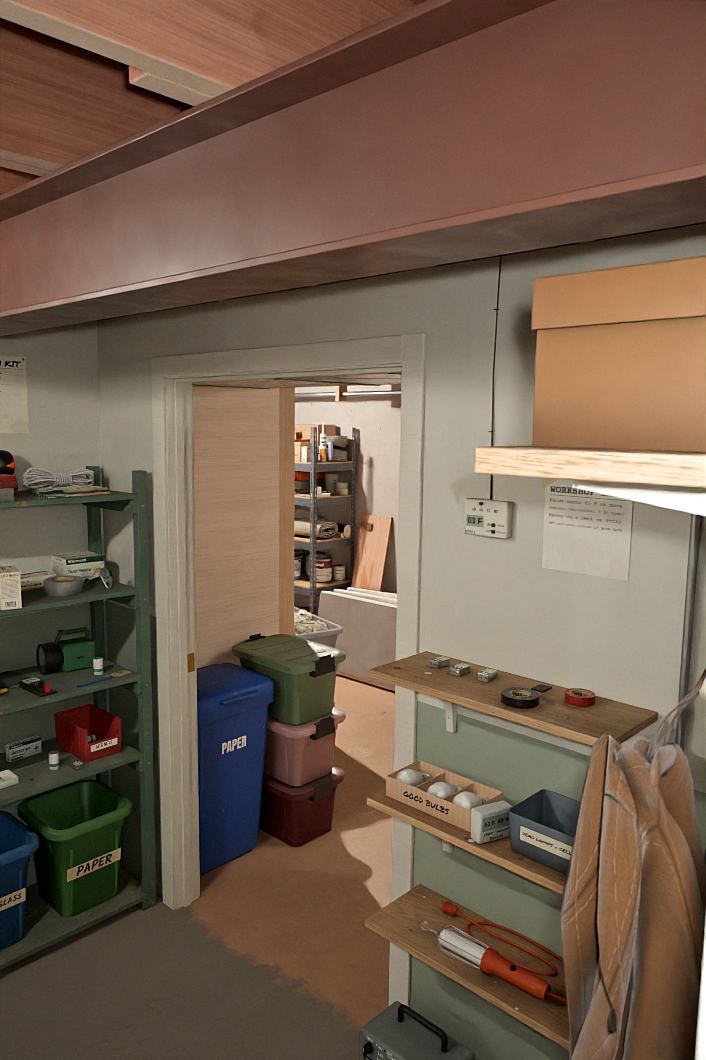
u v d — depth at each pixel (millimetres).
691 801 581
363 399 6161
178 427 2759
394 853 2144
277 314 2294
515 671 1836
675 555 1553
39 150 1144
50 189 1255
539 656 1788
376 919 1947
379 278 2015
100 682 2772
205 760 3102
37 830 2783
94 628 3081
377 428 6087
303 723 3373
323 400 6469
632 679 1639
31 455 2871
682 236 1490
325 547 6097
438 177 780
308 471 5961
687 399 500
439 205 782
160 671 2888
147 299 1143
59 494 2620
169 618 2835
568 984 614
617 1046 545
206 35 861
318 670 3323
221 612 3576
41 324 1459
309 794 3368
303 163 907
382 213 833
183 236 1079
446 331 1885
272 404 3667
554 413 566
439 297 1891
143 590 2829
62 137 1166
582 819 634
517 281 1741
